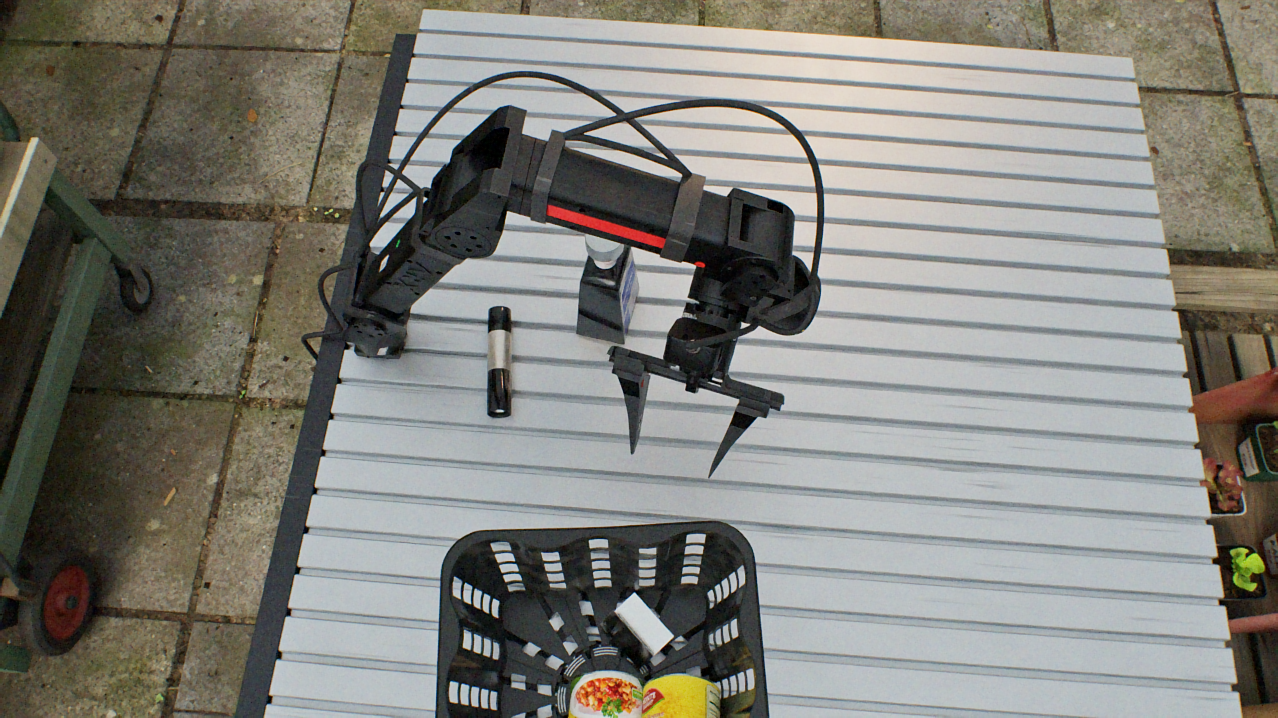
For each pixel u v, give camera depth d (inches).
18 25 93.97
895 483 41.25
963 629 38.76
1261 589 51.19
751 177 47.73
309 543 40.07
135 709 67.65
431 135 49.01
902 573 39.66
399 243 35.29
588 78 50.26
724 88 50.03
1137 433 42.23
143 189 85.84
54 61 92.00
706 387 34.78
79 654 69.18
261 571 71.80
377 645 38.38
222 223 84.38
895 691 37.73
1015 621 38.85
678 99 50.16
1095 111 49.57
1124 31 94.03
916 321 44.88
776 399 34.54
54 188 66.35
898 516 40.65
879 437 42.11
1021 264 45.99
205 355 79.10
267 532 73.04
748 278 31.43
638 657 36.72
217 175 86.48
